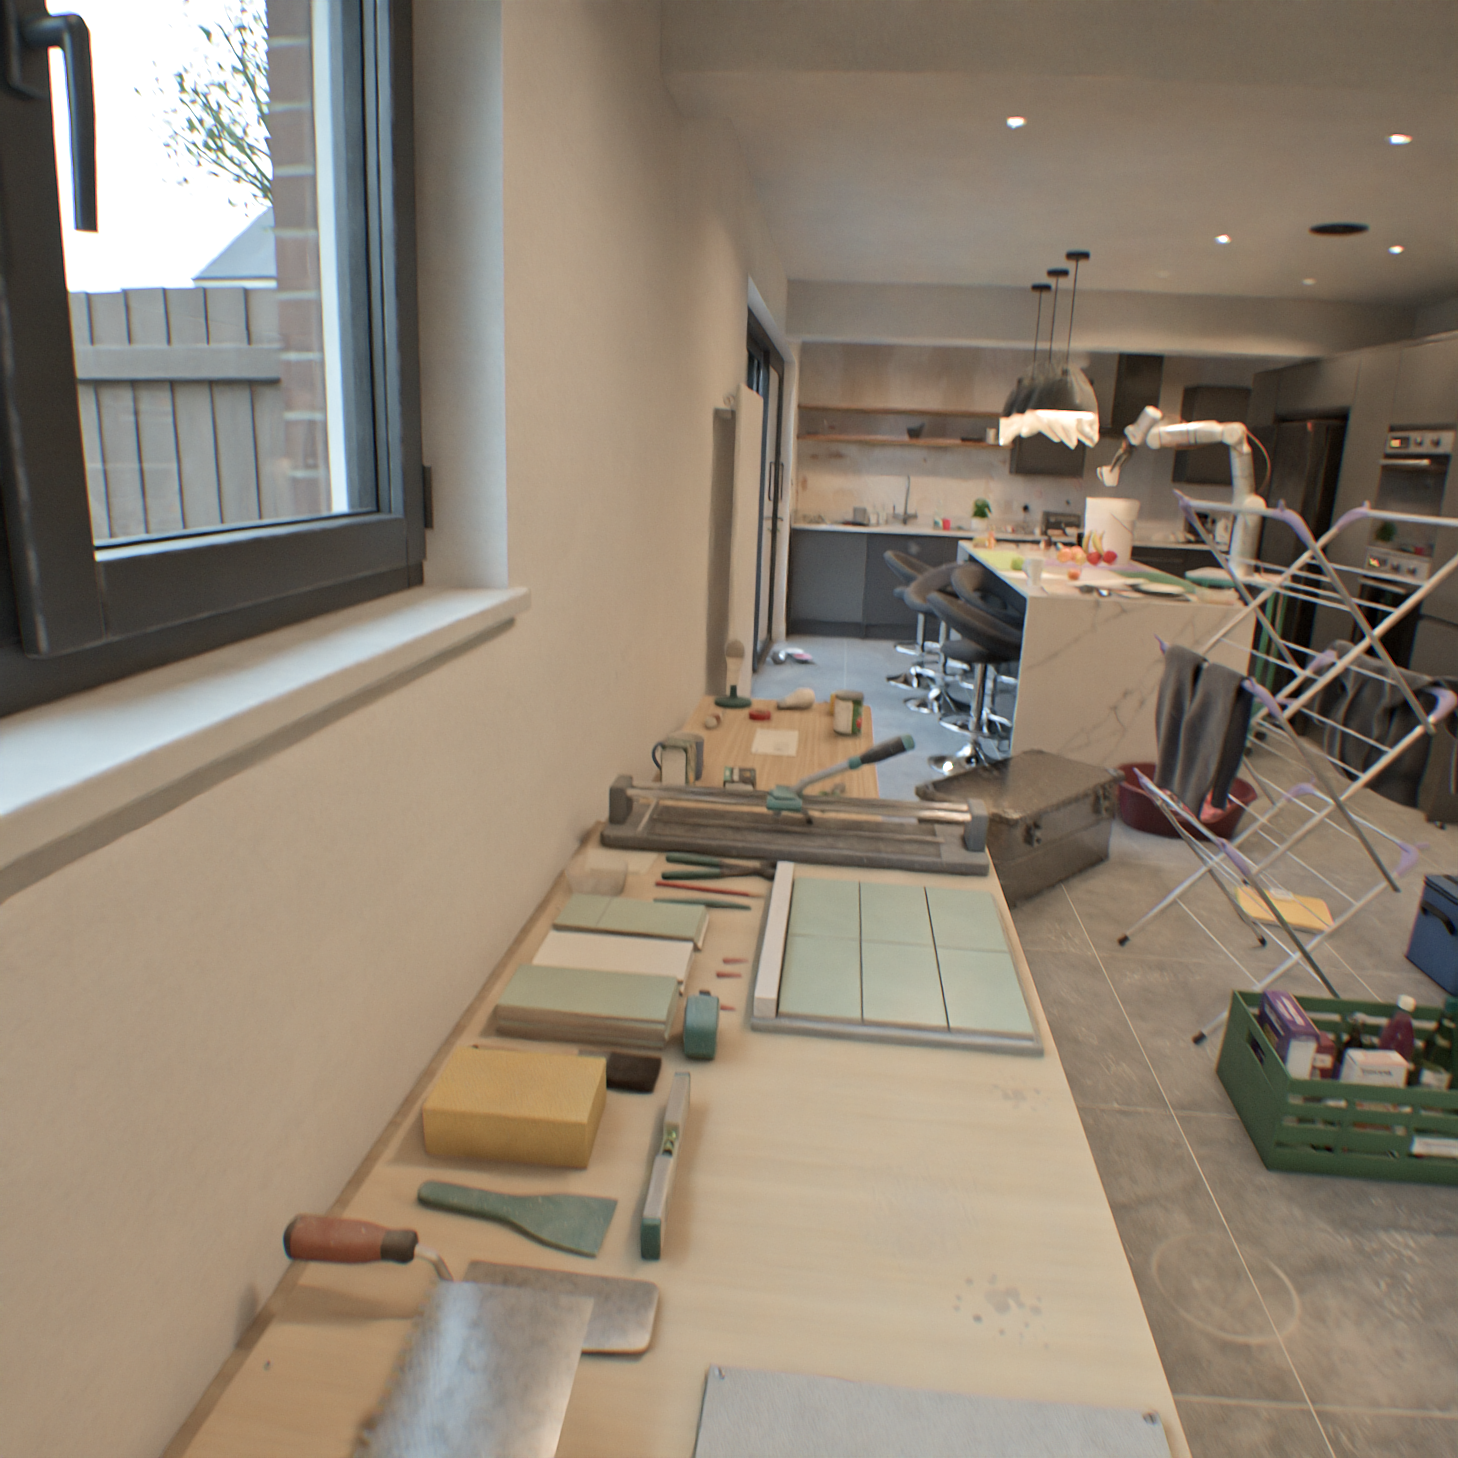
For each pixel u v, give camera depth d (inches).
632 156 71.64
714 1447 25.79
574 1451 26.00
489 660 49.45
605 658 74.57
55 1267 22.00
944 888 60.66
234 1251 29.52
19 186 23.20
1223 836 159.08
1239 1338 66.01
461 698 46.02
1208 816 160.80
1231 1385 62.35
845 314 237.87
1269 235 165.52
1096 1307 31.23
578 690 67.27
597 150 62.15
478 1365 24.92
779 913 54.87
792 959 51.49
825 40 76.92
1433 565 173.12
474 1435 23.13
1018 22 74.89
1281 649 113.35
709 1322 30.39
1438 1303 68.58
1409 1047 88.87
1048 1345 29.78
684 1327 30.17
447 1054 45.21
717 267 118.93
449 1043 46.06
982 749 192.73
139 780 22.97
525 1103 37.26
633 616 83.78
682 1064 43.72
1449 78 71.94
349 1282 31.21
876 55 76.78
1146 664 169.16
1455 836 163.92
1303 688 221.70
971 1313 30.96
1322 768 200.66
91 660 28.35
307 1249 29.90
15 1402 20.74
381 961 39.14
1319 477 215.14
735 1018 47.48
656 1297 30.83
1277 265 188.84
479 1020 46.45
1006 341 235.01
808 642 316.11
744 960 52.89
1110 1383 28.45
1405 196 135.82
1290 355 227.77
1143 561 305.58
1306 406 227.02
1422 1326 66.62
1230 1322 67.36
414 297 46.02
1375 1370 63.18
